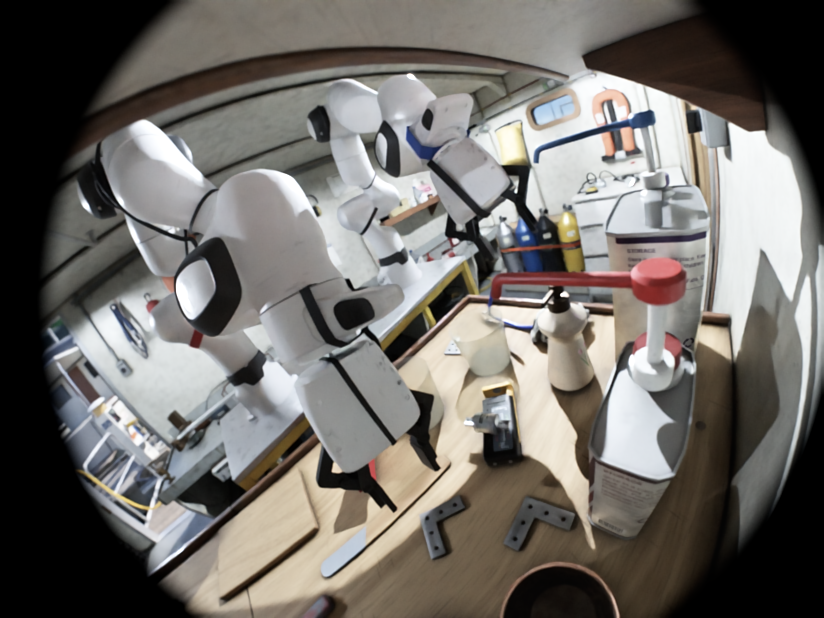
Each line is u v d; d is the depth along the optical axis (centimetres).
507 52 14.8
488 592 17.2
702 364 26.4
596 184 151.7
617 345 27.3
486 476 29.3
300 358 20.3
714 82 12.0
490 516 24.6
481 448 33.3
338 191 219.3
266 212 17.9
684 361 14.7
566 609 13.2
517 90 166.4
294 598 20.0
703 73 12.2
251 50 5.9
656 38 13.1
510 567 18.8
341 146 72.2
